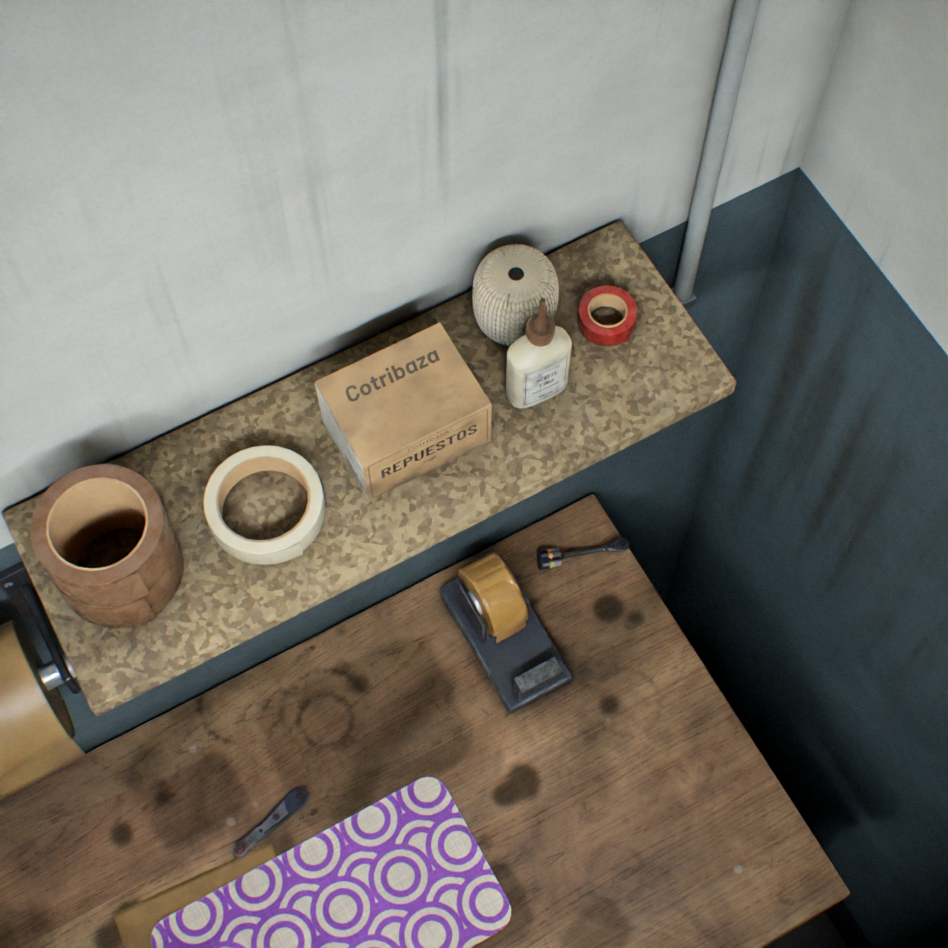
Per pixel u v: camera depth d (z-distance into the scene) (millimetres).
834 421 1742
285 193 1152
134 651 1258
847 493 1797
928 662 1806
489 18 1103
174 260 1151
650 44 1234
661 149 1381
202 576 1286
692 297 1627
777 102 1417
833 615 2006
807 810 2482
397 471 1294
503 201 1318
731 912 1791
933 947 2236
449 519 1308
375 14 1038
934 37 1250
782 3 1282
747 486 2075
